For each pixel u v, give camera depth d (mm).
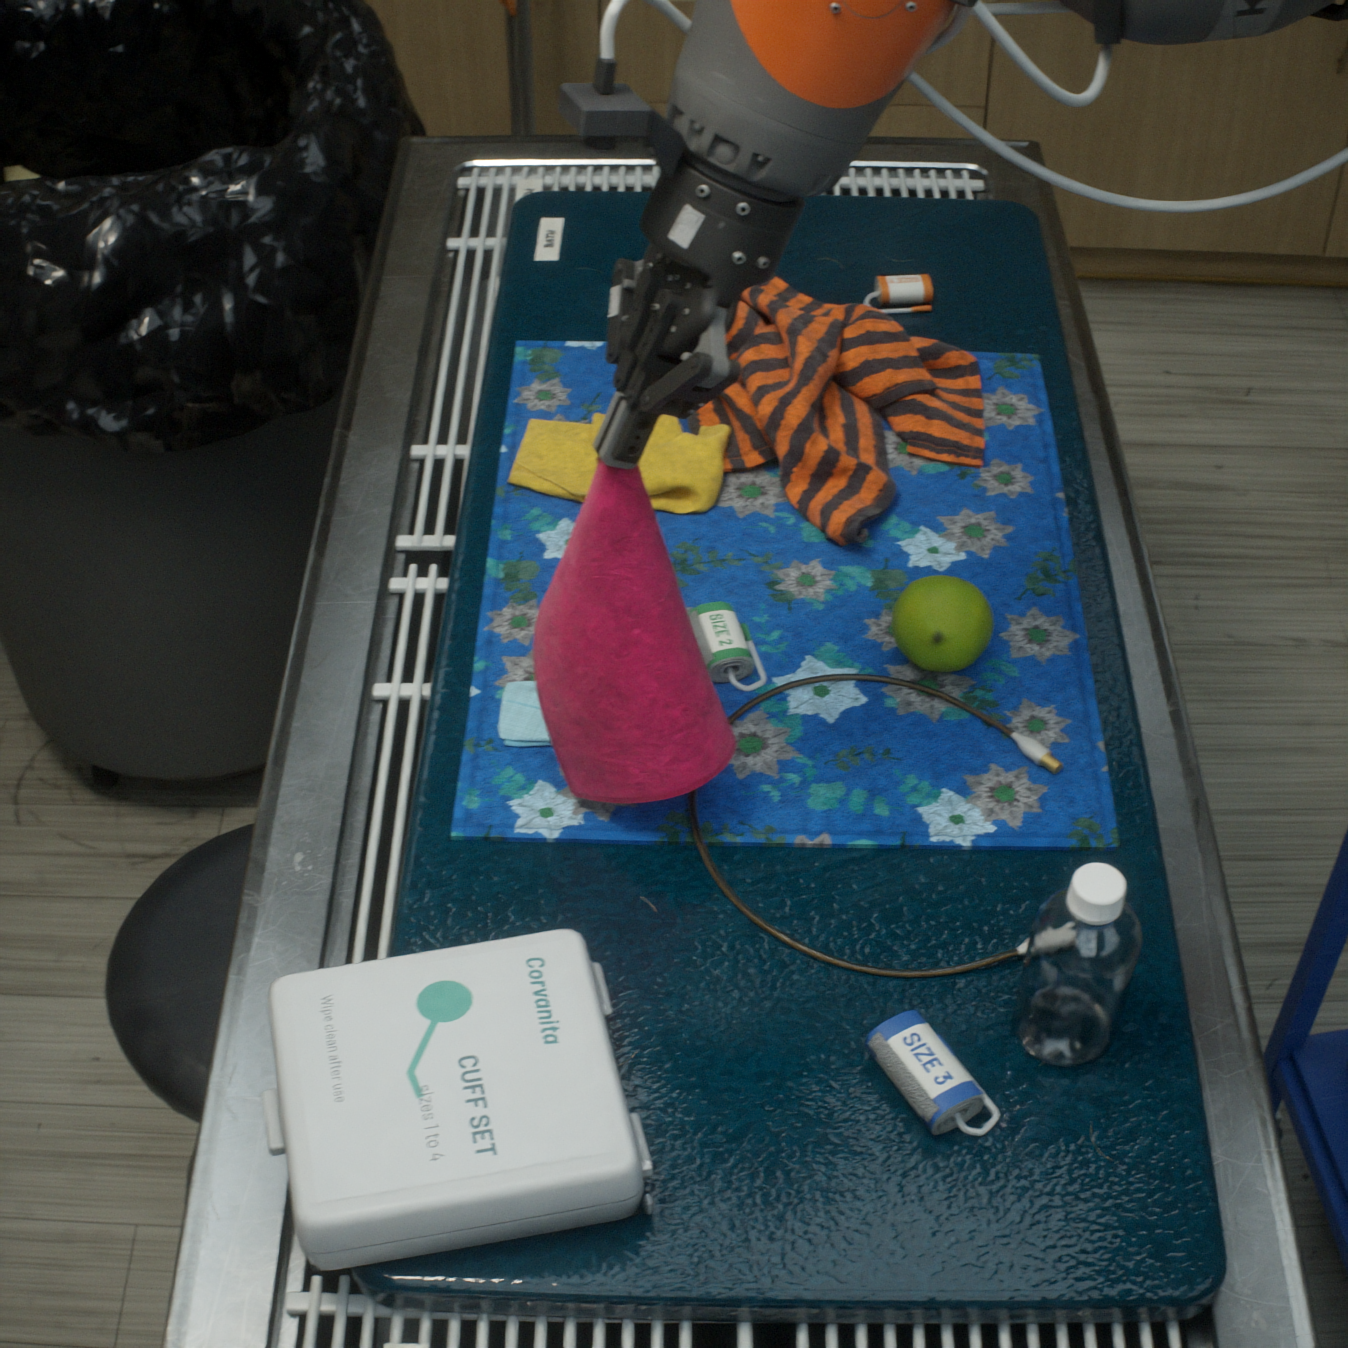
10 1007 2320
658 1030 1160
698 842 1251
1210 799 2547
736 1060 1145
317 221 1903
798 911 1222
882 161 1906
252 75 2222
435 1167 1031
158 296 1860
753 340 1531
